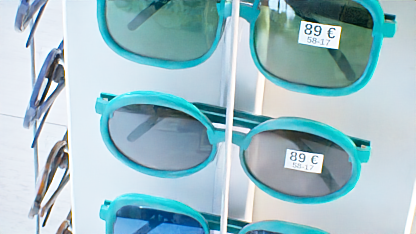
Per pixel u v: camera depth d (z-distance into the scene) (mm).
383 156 678
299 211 720
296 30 580
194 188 728
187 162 652
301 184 642
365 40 578
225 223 656
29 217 837
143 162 658
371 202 703
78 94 700
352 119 666
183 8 587
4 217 2280
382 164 682
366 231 718
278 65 592
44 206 815
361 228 718
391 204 700
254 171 647
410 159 675
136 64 676
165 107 637
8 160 2398
